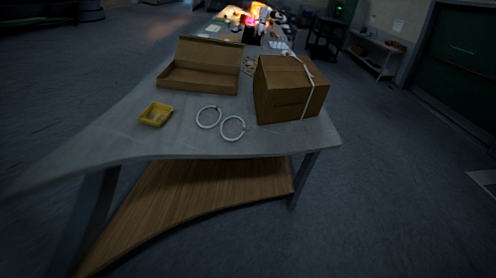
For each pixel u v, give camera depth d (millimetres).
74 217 411
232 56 909
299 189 667
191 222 596
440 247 757
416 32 2405
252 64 1084
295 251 599
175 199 549
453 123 1678
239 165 726
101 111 896
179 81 645
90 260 466
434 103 1939
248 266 555
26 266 544
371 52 3312
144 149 379
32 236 574
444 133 1481
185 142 433
